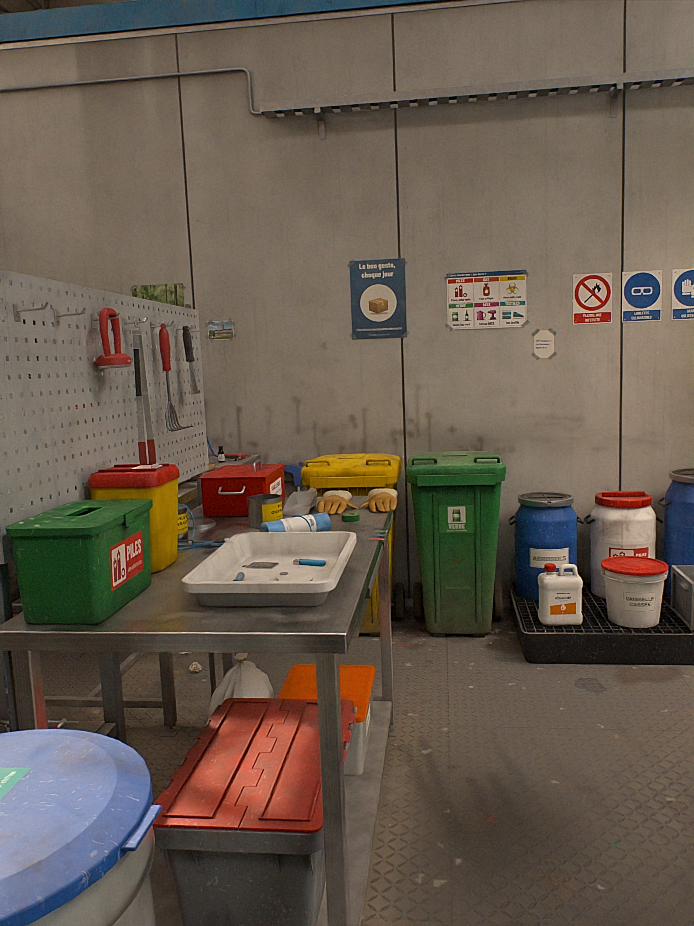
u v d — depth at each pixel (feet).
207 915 5.281
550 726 9.150
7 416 4.852
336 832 4.686
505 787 7.885
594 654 10.887
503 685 10.348
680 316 12.594
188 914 5.297
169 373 7.757
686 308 12.565
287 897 5.168
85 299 5.954
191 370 7.980
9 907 2.371
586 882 6.418
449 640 12.088
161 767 8.544
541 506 12.156
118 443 6.502
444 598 12.037
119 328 6.178
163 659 9.199
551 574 11.208
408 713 9.629
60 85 13.204
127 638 4.577
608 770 8.133
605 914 6.043
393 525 12.358
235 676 7.979
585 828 7.151
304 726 6.379
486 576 11.875
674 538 12.088
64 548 4.643
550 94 12.273
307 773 5.642
